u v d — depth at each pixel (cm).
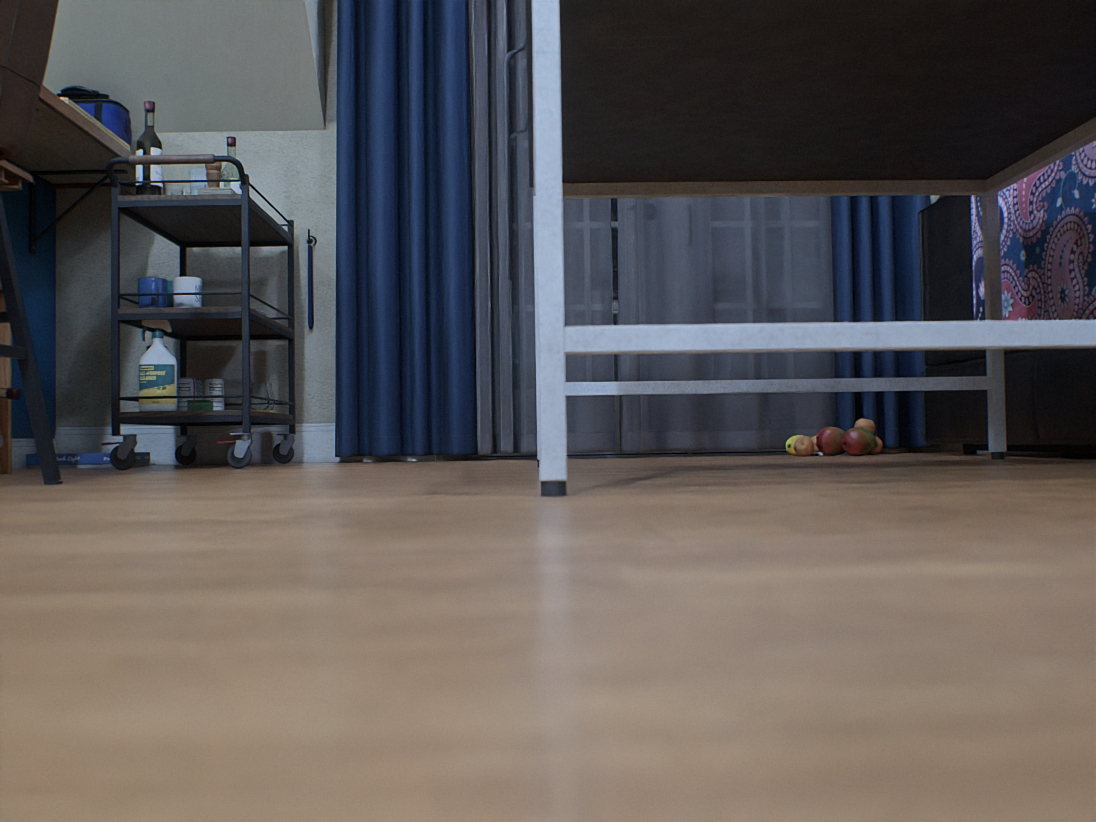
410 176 361.1
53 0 192.1
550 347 134.2
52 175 359.7
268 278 376.8
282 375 376.1
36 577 58.5
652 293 391.2
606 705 29.0
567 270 370.4
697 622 41.7
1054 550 63.8
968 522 84.8
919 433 367.1
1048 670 31.9
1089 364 247.2
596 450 364.9
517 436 373.6
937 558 61.1
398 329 368.4
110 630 41.6
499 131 363.2
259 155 377.8
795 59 182.8
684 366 390.9
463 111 367.9
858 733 25.7
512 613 44.6
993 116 216.7
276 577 57.5
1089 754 23.5
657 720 27.3
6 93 184.3
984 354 305.3
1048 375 266.3
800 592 49.1
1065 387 258.4
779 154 245.5
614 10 160.7
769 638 38.1
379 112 361.2
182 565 63.7
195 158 295.0
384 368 359.4
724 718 27.4
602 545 72.1
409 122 361.9
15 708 29.2
